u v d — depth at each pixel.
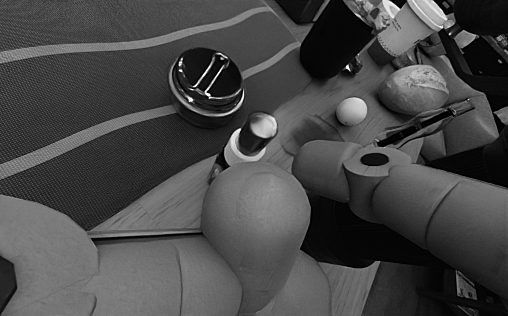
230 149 0.107
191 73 0.152
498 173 0.056
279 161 0.217
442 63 0.691
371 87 0.384
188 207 0.159
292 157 0.227
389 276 1.336
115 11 0.205
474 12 0.102
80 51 0.173
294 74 0.290
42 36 0.165
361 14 0.225
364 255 0.103
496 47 2.013
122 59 0.187
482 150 0.066
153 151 0.163
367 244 0.095
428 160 1.626
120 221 0.137
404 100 0.337
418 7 0.341
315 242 0.121
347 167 0.061
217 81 0.161
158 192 0.155
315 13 0.372
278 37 0.314
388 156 0.060
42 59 0.158
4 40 0.152
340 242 0.109
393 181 0.051
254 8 0.319
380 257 0.095
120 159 0.150
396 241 0.082
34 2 0.174
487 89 0.090
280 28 0.327
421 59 0.604
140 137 0.163
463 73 0.097
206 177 0.176
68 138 0.143
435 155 1.552
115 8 0.207
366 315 1.151
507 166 0.053
